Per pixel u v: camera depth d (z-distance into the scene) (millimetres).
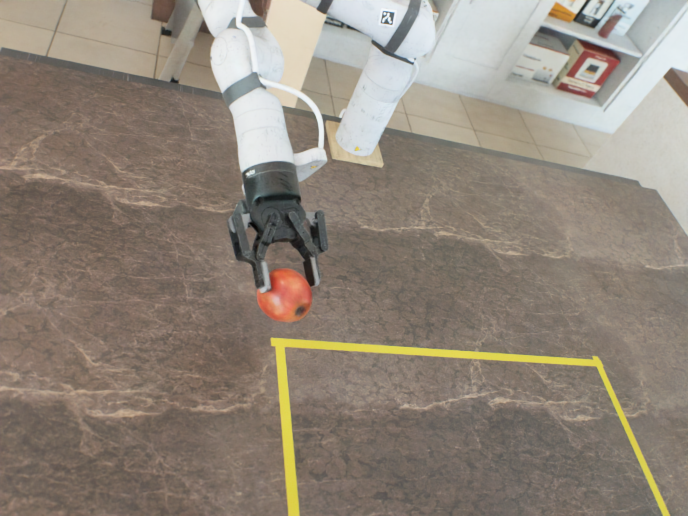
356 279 1021
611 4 3015
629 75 3211
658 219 1554
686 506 955
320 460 783
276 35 2123
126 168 997
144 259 890
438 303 1055
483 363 1000
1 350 727
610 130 3579
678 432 1060
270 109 771
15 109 993
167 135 1086
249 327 879
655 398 1097
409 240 1138
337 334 929
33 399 703
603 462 953
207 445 742
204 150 1095
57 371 735
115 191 956
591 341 1137
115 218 920
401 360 941
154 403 753
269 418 796
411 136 1389
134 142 1044
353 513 752
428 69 3068
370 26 1010
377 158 1254
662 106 1879
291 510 727
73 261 844
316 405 834
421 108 2962
